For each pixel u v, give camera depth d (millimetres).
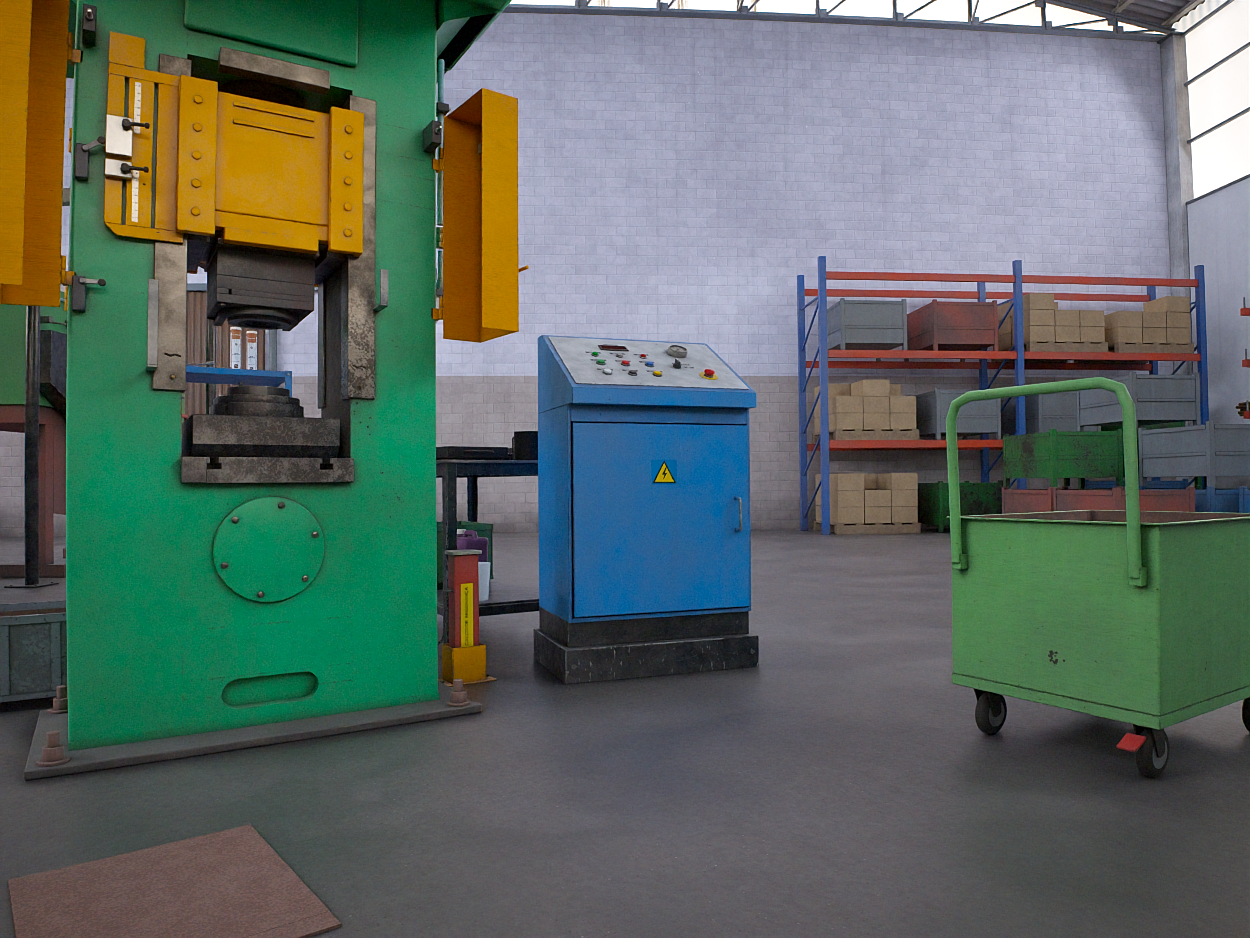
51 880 1414
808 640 3664
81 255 2110
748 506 3172
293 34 2382
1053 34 12729
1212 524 1947
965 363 12176
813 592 5262
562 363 3062
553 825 1691
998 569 2150
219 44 2294
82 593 2100
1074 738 2203
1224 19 11798
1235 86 11653
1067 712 2454
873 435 11037
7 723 2393
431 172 2626
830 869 1480
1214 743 2123
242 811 1758
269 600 2333
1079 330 11299
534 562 7469
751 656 3143
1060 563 2005
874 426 11076
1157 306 11568
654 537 3027
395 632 2539
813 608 4594
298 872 1478
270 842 1604
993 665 2160
